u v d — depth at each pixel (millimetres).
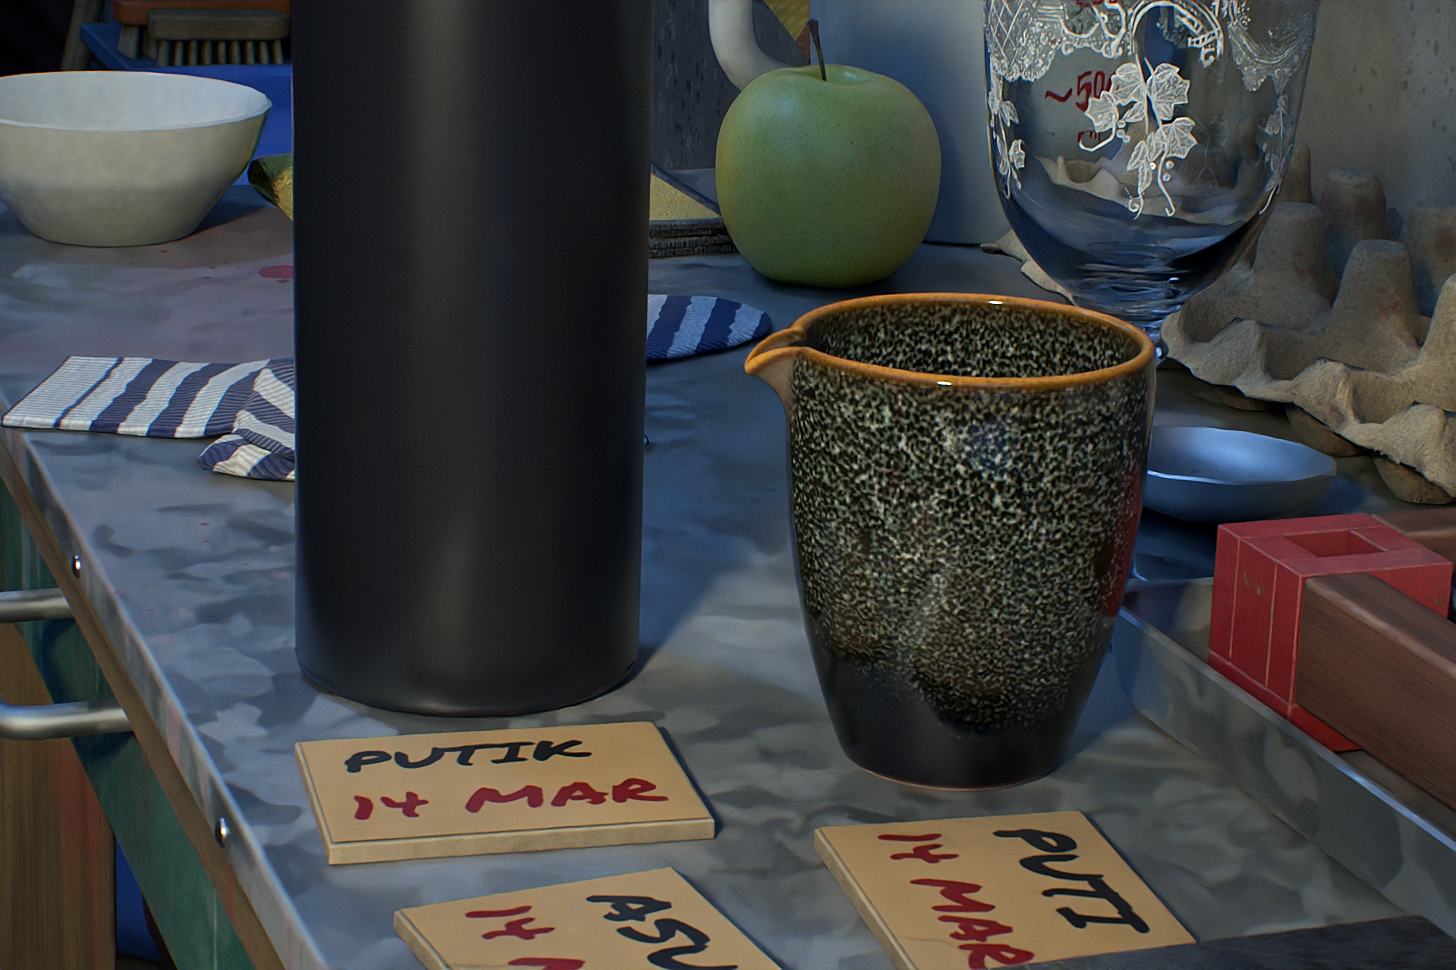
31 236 1128
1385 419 893
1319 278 981
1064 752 694
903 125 1077
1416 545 695
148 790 909
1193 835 653
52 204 1100
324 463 695
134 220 1107
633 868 627
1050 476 638
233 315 1032
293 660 731
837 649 664
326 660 707
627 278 692
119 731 916
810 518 658
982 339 701
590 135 672
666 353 993
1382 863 615
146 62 2655
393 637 694
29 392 924
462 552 686
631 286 694
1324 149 1222
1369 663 649
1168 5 711
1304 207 988
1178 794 673
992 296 699
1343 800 625
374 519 689
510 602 692
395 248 670
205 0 2677
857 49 1163
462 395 677
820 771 678
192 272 1086
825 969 586
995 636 649
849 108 1070
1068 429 637
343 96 668
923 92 1152
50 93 1169
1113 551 656
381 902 608
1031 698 659
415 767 660
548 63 662
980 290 1104
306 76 677
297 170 688
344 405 686
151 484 855
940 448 635
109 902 1226
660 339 1005
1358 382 887
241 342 1000
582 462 691
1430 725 630
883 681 659
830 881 624
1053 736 670
